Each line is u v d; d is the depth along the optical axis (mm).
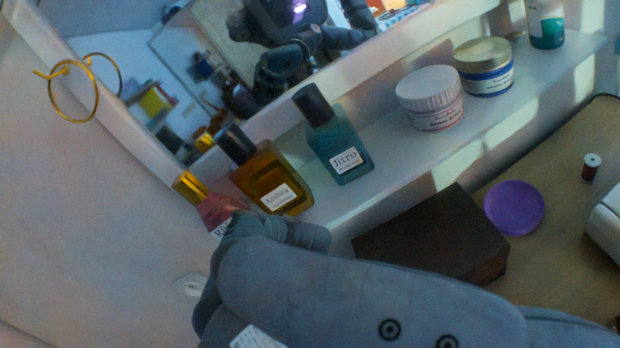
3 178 233
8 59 157
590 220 192
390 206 385
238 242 53
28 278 376
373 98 277
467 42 212
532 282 231
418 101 195
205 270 412
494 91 193
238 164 210
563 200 261
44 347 627
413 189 372
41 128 215
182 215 332
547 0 151
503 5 219
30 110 198
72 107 214
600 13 218
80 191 279
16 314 487
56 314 486
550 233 250
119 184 286
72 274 381
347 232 404
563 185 272
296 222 105
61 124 221
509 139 347
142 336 580
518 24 233
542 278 225
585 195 239
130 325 531
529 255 255
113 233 333
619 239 150
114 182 282
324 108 201
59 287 405
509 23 233
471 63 187
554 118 337
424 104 194
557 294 200
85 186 276
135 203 307
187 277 408
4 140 205
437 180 370
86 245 339
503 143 350
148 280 413
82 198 286
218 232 252
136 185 292
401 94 212
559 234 240
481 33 240
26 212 277
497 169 383
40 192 264
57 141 231
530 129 342
